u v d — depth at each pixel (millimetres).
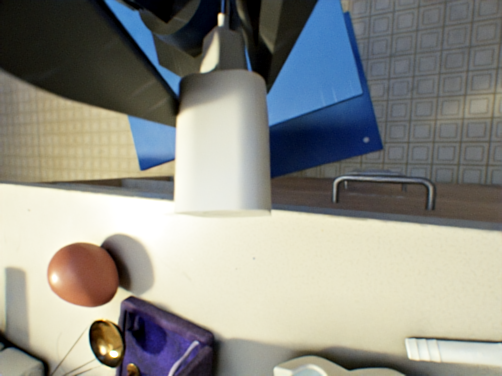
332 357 211
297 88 393
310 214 210
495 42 836
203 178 74
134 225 287
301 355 222
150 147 515
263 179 77
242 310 241
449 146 904
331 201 355
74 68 52
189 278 263
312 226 209
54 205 341
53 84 52
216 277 250
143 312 273
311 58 382
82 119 1633
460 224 181
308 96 388
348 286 202
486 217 272
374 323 197
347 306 203
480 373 173
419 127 934
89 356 336
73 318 344
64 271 253
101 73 56
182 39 393
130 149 1493
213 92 78
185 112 79
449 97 894
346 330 205
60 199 335
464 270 172
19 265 386
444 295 177
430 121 920
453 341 174
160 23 383
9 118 1949
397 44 941
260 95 81
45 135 1793
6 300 408
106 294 266
